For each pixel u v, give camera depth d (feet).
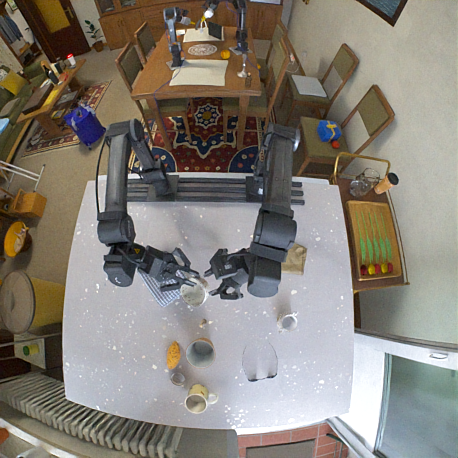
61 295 4.180
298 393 2.167
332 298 2.569
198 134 6.371
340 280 2.648
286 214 1.154
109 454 1.986
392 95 3.166
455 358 1.259
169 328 2.368
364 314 4.511
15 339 3.177
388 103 3.195
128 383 2.095
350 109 4.872
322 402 2.120
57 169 5.845
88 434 2.072
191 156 6.083
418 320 2.773
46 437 1.751
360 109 4.035
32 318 2.944
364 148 4.149
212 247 2.710
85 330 2.257
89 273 2.501
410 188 3.145
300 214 2.915
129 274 1.338
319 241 2.806
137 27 7.515
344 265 2.715
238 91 3.782
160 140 6.250
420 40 1.927
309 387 2.193
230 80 3.841
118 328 2.314
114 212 1.295
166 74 3.882
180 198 2.829
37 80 5.901
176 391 2.118
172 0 6.477
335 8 4.067
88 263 2.542
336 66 4.648
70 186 5.650
